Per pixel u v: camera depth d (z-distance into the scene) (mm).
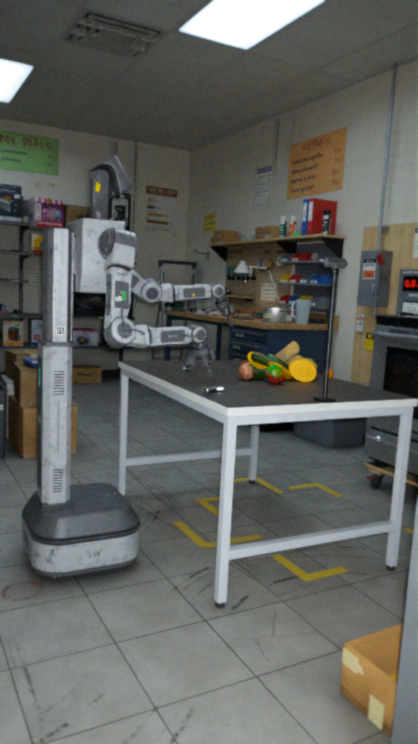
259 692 1706
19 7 3727
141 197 7173
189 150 7350
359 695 1652
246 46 4168
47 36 4146
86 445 4210
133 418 5140
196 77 4806
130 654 1852
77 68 4739
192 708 1627
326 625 2069
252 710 1631
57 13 3783
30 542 2282
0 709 1587
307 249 5344
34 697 1639
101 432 4600
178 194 7392
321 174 5159
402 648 1323
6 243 6530
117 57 4469
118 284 2061
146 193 7193
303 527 2928
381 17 3619
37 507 2352
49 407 2255
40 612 2061
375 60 4281
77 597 2171
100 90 5249
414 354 3240
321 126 5149
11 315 6249
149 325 7482
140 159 7094
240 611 2132
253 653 1888
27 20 3908
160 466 3805
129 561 2368
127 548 2339
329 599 2247
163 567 2437
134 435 4559
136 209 7167
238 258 6382
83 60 4562
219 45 4147
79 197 6825
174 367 2975
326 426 4460
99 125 6414
